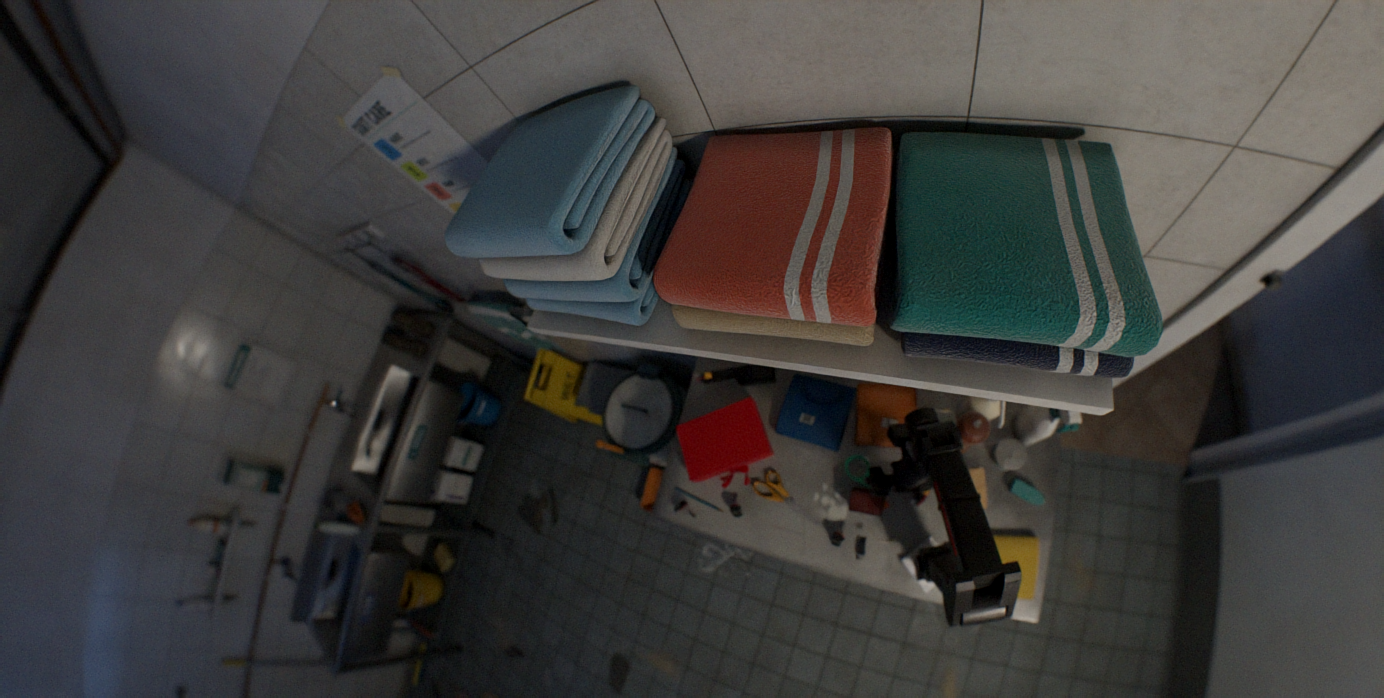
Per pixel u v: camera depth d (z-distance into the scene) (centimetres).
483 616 210.3
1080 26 19.2
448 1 32.9
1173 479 103.2
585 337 55.5
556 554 208.2
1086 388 27.5
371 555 160.1
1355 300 42.7
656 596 177.9
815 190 35.7
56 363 61.5
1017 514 69.6
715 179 41.4
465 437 247.7
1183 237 29.7
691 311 42.8
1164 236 31.2
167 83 46.1
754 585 163.3
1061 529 120.0
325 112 55.0
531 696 177.8
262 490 133.4
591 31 35.5
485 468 229.1
